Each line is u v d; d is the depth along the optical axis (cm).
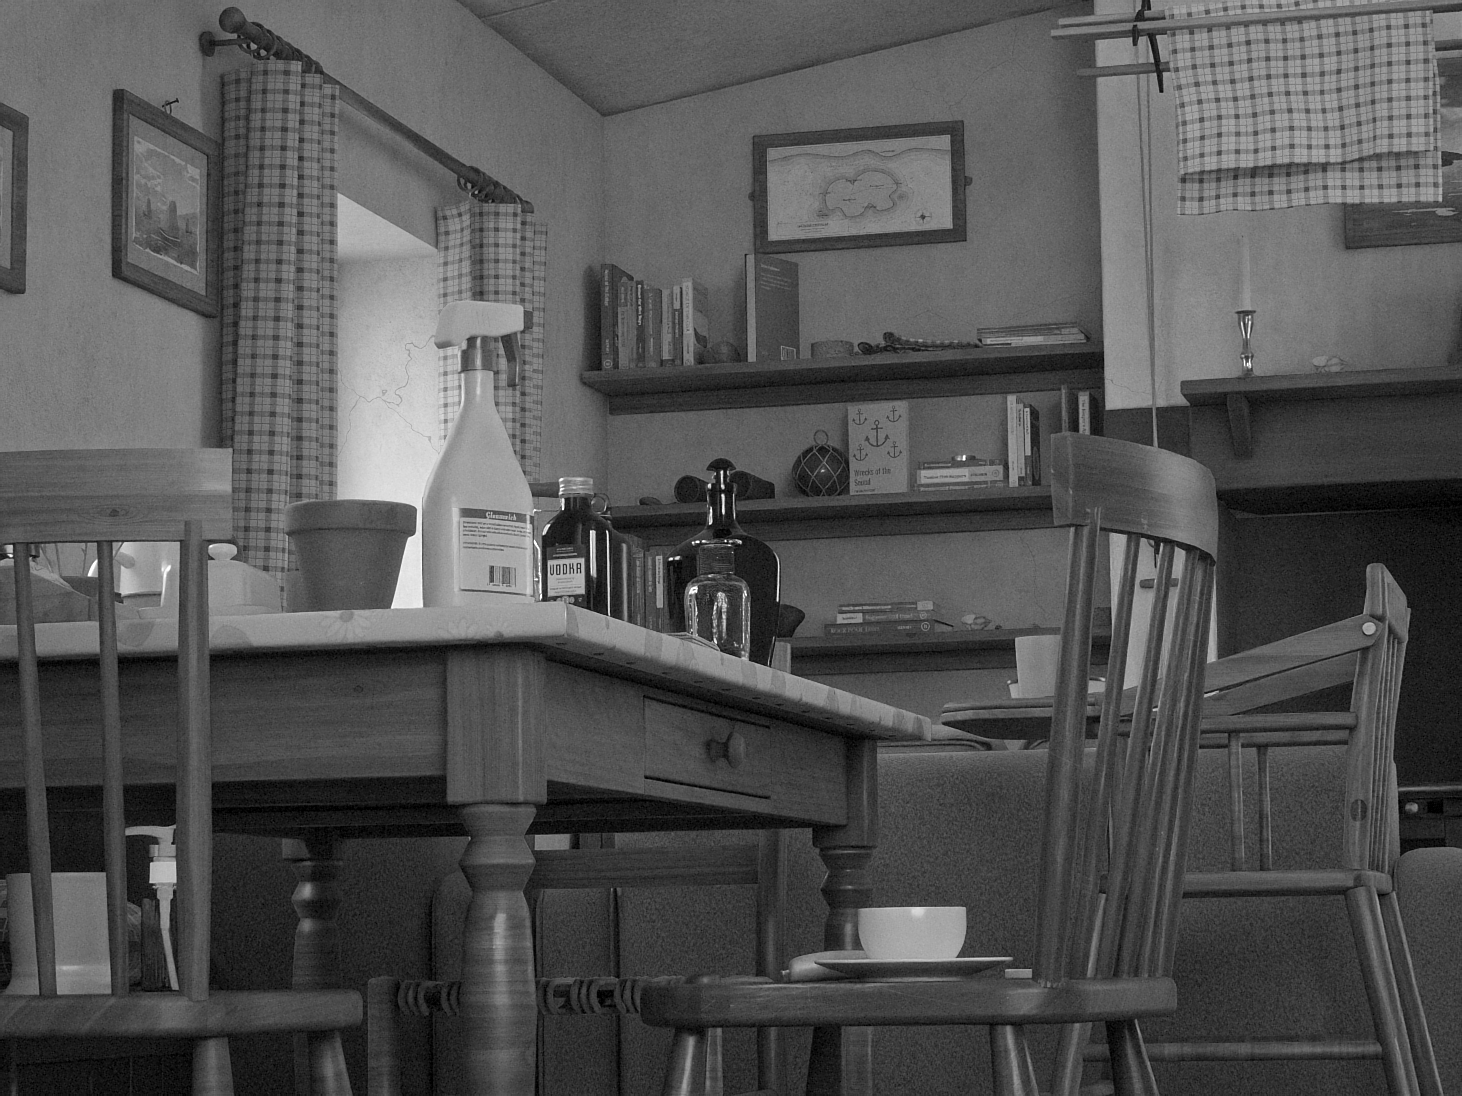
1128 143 696.1
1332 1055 387.4
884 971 285.3
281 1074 483.7
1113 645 282.2
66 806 345.6
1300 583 721.7
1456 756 710.0
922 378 745.7
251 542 543.7
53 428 495.1
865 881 418.1
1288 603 721.9
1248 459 680.9
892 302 751.3
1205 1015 451.0
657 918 471.2
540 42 711.8
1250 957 450.6
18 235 483.4
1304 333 683.2
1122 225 694.6
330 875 435.1
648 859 450.4
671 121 768.3
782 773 386.4
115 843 277.3
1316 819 450.6
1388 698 415.8
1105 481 278.0
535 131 723.0
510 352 301.5
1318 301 683.1
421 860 483.5
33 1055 386.7
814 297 755.8
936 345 728.8
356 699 296.2
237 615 291.9
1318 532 721.9
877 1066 461.3
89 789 345.2
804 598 749.0
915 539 744.4
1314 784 451.3
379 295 668.1
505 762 289.9
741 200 762.3
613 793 328.8
